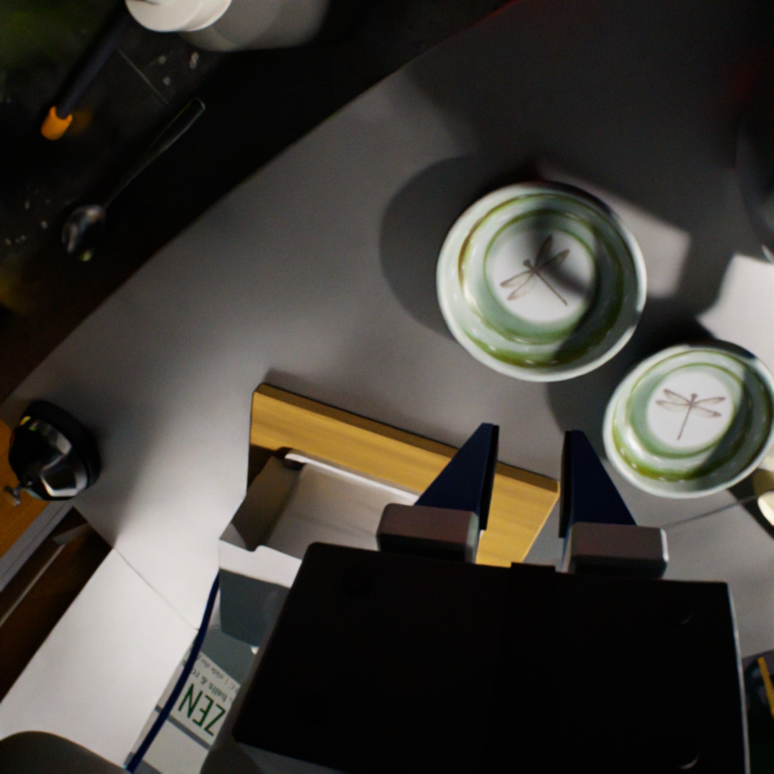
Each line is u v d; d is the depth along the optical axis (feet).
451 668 0.321
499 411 1.042
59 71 1.192
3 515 4.493
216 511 1.420
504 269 0.871
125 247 1.427
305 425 1.122
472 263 0.873
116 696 1.477
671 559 1.121
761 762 5.819
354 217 0.919
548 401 1.004
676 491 0.944
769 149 0.533
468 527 0.421
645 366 0.837
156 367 1.212
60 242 1.476
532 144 0.785
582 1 0.654
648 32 0.650
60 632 1.422
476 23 0.712
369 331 1.026
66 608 1.522
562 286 0.859
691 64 0.655
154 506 1.491
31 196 1.418
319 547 0.405
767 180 0.550
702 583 0.340
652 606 0.334
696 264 0.804
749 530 1.029
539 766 0.264
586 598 0.348
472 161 0.822
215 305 1.084
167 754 5.429
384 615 0.356
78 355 1.266
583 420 1.005
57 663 1.372
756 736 6.243
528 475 1.081
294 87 1.104
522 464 1.091
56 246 1.488
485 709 0.297
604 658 0.311
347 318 1.023
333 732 0.294
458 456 0.522
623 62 0.684
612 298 0.835
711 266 0.798
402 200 0.884
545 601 0.345
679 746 0.252
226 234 0.996
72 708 1.345
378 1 0.969
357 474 1.137
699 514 1.043
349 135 0.848
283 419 1.129
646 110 0.710
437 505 0.462
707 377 0.865
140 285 1.106
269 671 0.328
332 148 0.866
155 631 1.692
